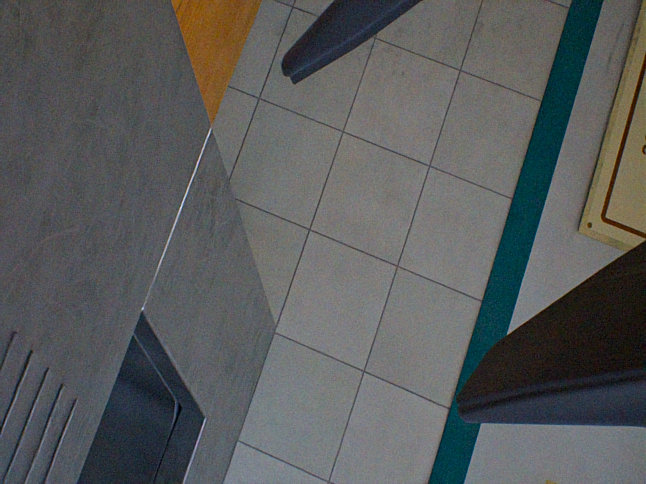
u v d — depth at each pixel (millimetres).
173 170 1210
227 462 1796
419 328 1851
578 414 146
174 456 1598
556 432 1794
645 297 151
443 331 1847
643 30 1968
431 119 1951
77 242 1023
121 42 999
